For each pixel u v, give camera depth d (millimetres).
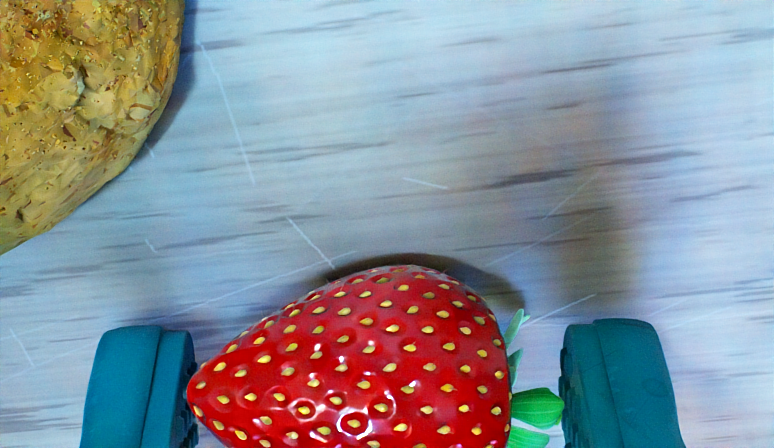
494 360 189
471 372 186
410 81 183
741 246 203
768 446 235
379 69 181
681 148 190
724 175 194
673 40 178
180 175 194
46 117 159
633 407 188
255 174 194
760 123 187
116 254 205
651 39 178
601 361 196
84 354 220
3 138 158
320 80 183
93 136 165
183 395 196
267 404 184
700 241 202
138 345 198
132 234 202
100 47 158
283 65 181
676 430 186
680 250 204
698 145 190
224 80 183
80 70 159
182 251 205
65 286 210
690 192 196
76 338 218
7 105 157
